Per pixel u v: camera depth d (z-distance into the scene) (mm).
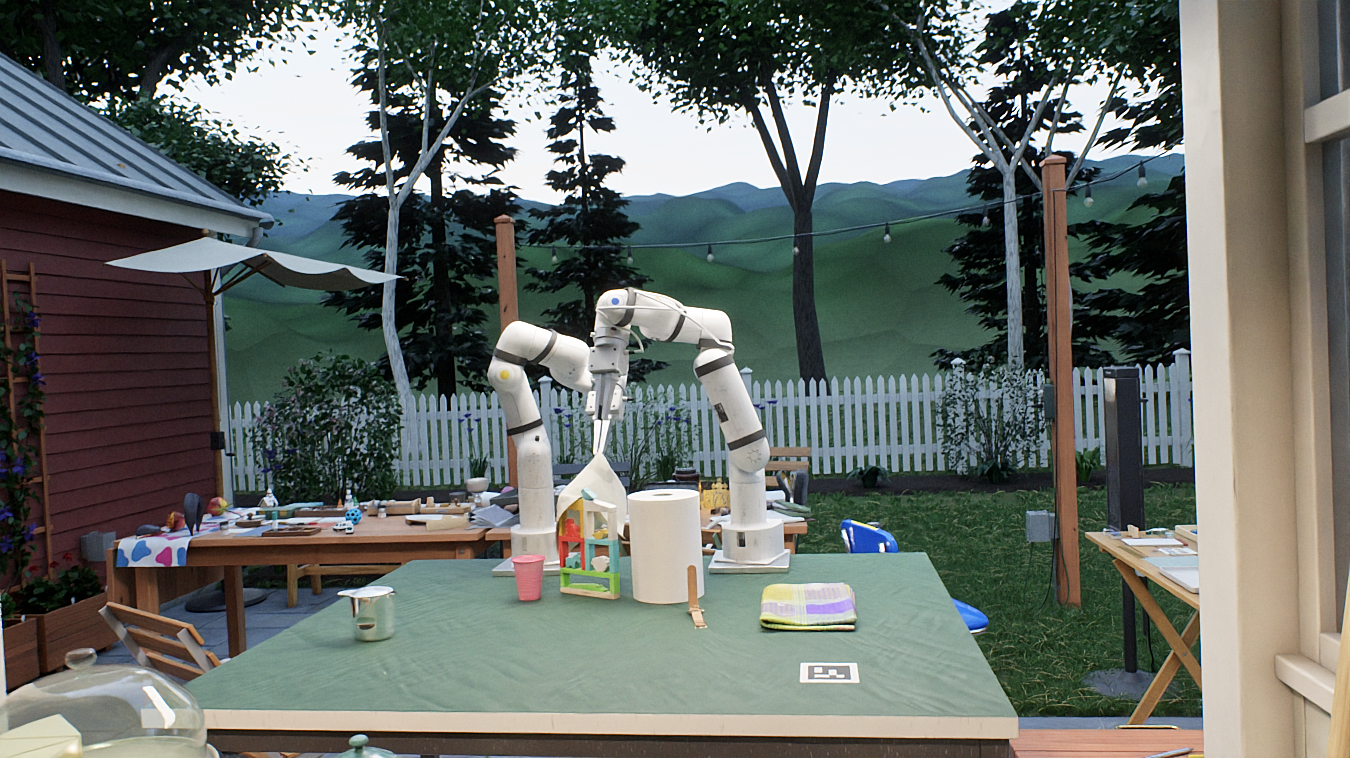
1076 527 4761
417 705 1357
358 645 1661
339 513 4124
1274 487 1180
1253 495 1183
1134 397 3593
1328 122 1069
